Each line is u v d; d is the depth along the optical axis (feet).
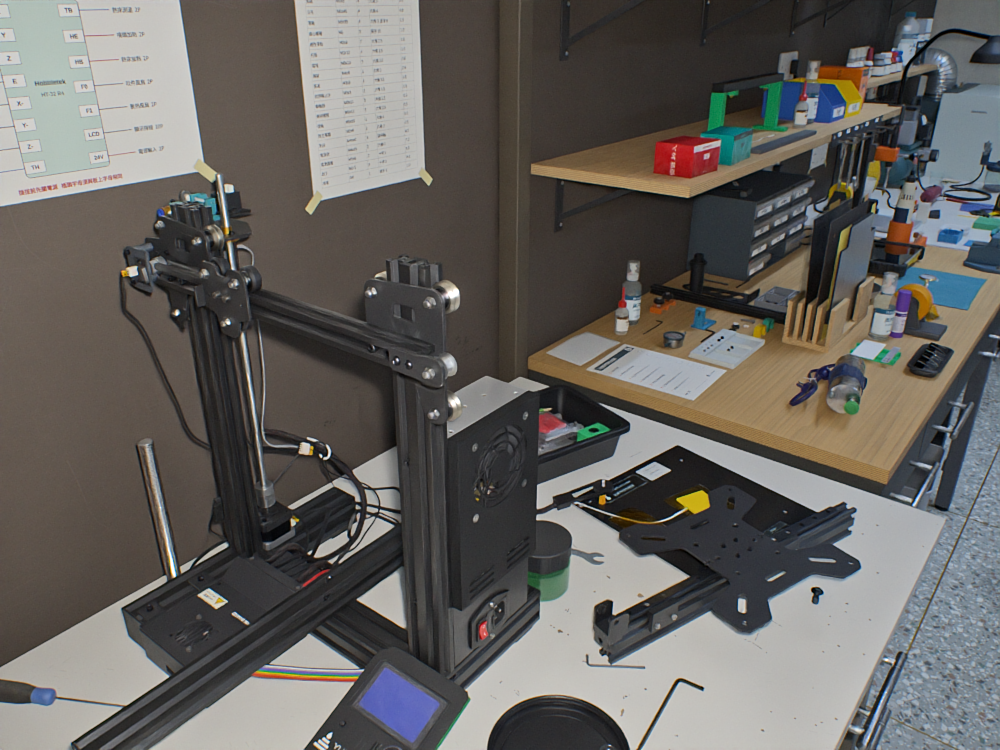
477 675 2.615
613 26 4.843
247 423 3.452
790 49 7.123
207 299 2.364
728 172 4.316
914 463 4.561
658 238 6.066
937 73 10.034
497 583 2.561
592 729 2.447
